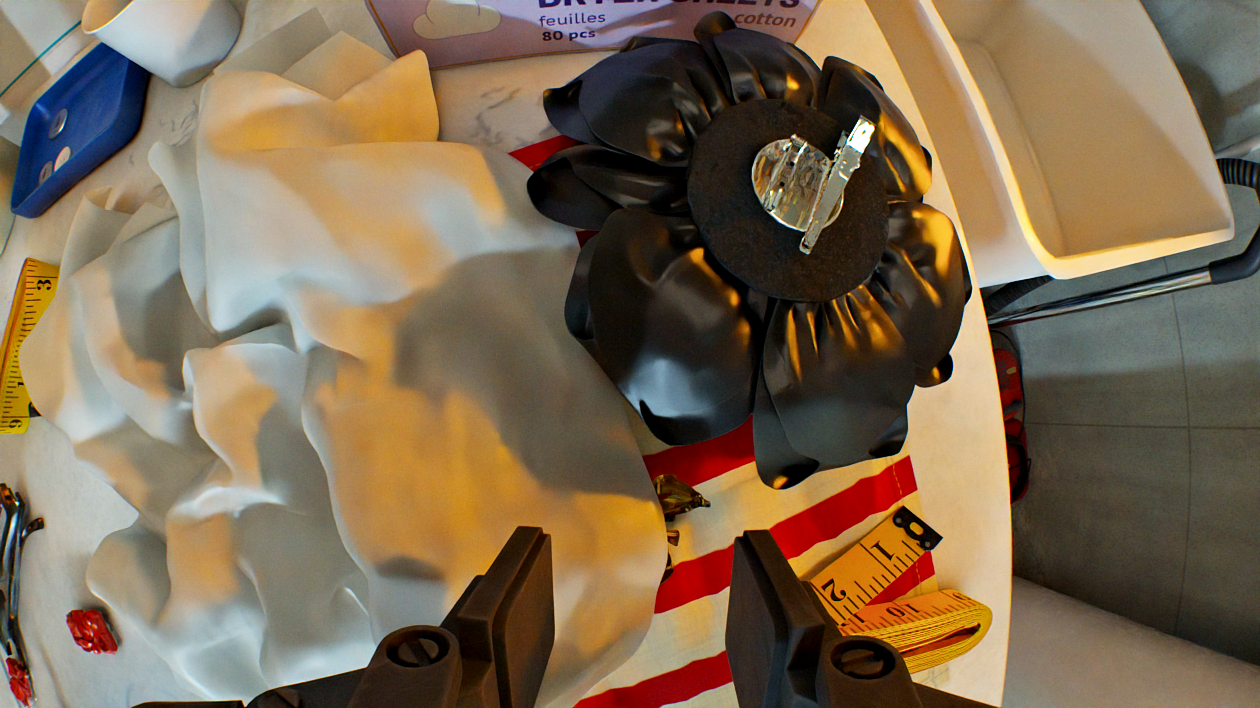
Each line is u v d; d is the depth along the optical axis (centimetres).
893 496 15.6
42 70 16.2
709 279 11.7
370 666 5.1
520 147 16.6
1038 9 44.6
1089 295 58.1
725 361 11.9
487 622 6.2
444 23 14.1
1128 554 59.0
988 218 26.6
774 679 5.9
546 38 15.8
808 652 5.7
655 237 11.9
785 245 11.7
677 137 12.2
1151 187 36.8
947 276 12.2
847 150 11.2
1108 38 35.0
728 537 15.4
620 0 14.0
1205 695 20.7
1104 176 44.6
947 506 15.7
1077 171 49.4
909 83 30.5
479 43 15.5
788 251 11.7
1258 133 21.0
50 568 14.4
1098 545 68.2
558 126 13.3
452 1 13.1
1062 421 80.8
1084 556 72.2
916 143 12.7
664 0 14.1
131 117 15.6
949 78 25.8
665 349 11.9
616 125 12.2
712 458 15.6
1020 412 95.2
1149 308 53.8
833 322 11.8
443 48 15.5
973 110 24.2
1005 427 89.5
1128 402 61.1
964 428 16.0
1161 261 49.2
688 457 15.6
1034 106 53.6
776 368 11.8
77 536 14.7
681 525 15.4
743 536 9.4
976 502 15.7
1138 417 58.5
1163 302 50.2
